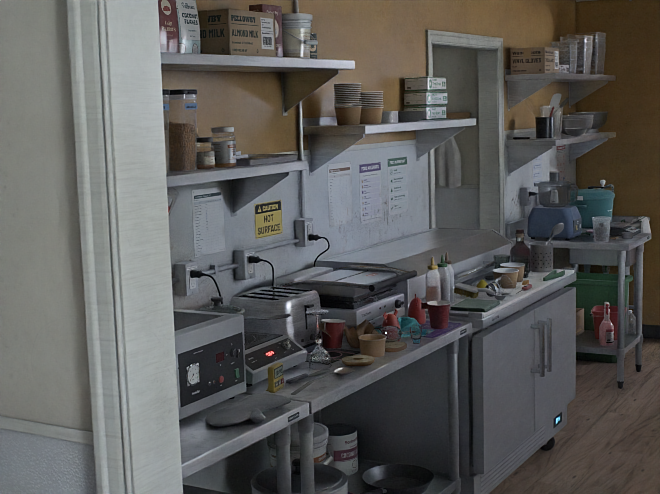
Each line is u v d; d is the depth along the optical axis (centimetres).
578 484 479.9
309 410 309.4
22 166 171.3
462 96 653.7
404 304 429.5
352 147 482.2
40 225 171.0
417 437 434.2
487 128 641.9
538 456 519.9
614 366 689.3
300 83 426.5
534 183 699.6
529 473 496.5
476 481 425.9
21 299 175.4
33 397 177.1
